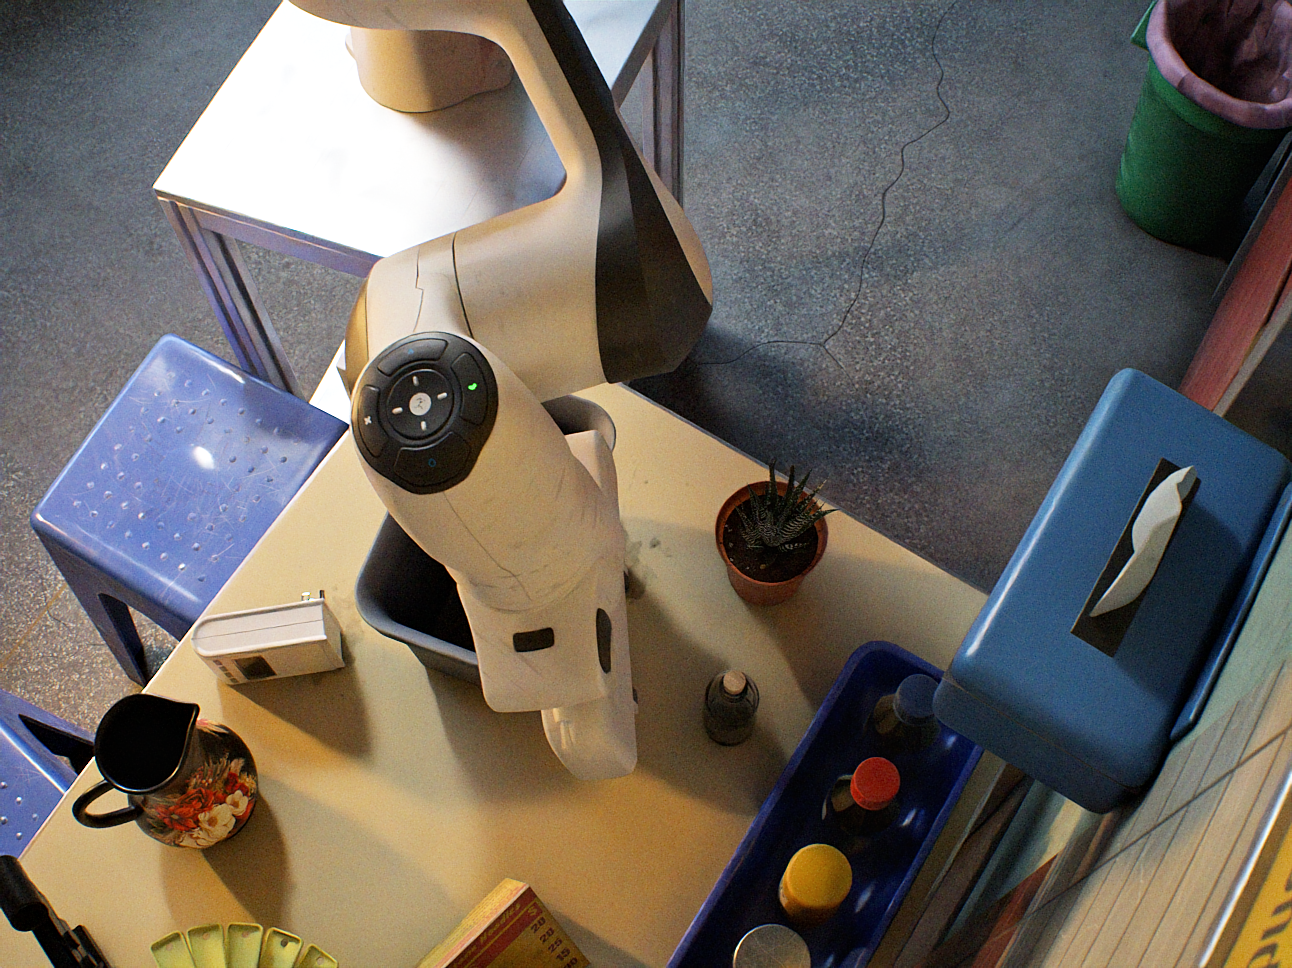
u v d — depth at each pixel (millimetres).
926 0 2330
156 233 2149
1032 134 2197
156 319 2077
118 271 2119
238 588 1103
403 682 1068
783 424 1975
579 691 698
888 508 1917
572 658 699
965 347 2025
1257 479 700
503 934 868
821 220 2126
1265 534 683
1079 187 2150
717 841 1011
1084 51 2278
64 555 1449
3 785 1300
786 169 2170
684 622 1084
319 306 2078
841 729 1037
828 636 1077
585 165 663
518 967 904
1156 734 644
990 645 665
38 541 1921
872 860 1000
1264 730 477
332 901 996
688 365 2019
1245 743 496
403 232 1284
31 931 985
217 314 1524
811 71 2259
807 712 1051
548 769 1037
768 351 2027
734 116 2218
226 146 1337
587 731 745
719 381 2007
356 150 1329
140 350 2054
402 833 1017
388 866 1007
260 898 997
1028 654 663
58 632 1861
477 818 1022
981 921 1001
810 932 978
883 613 1084
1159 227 2078
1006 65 2263
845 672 1022
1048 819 972
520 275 655
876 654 1033
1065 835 838
